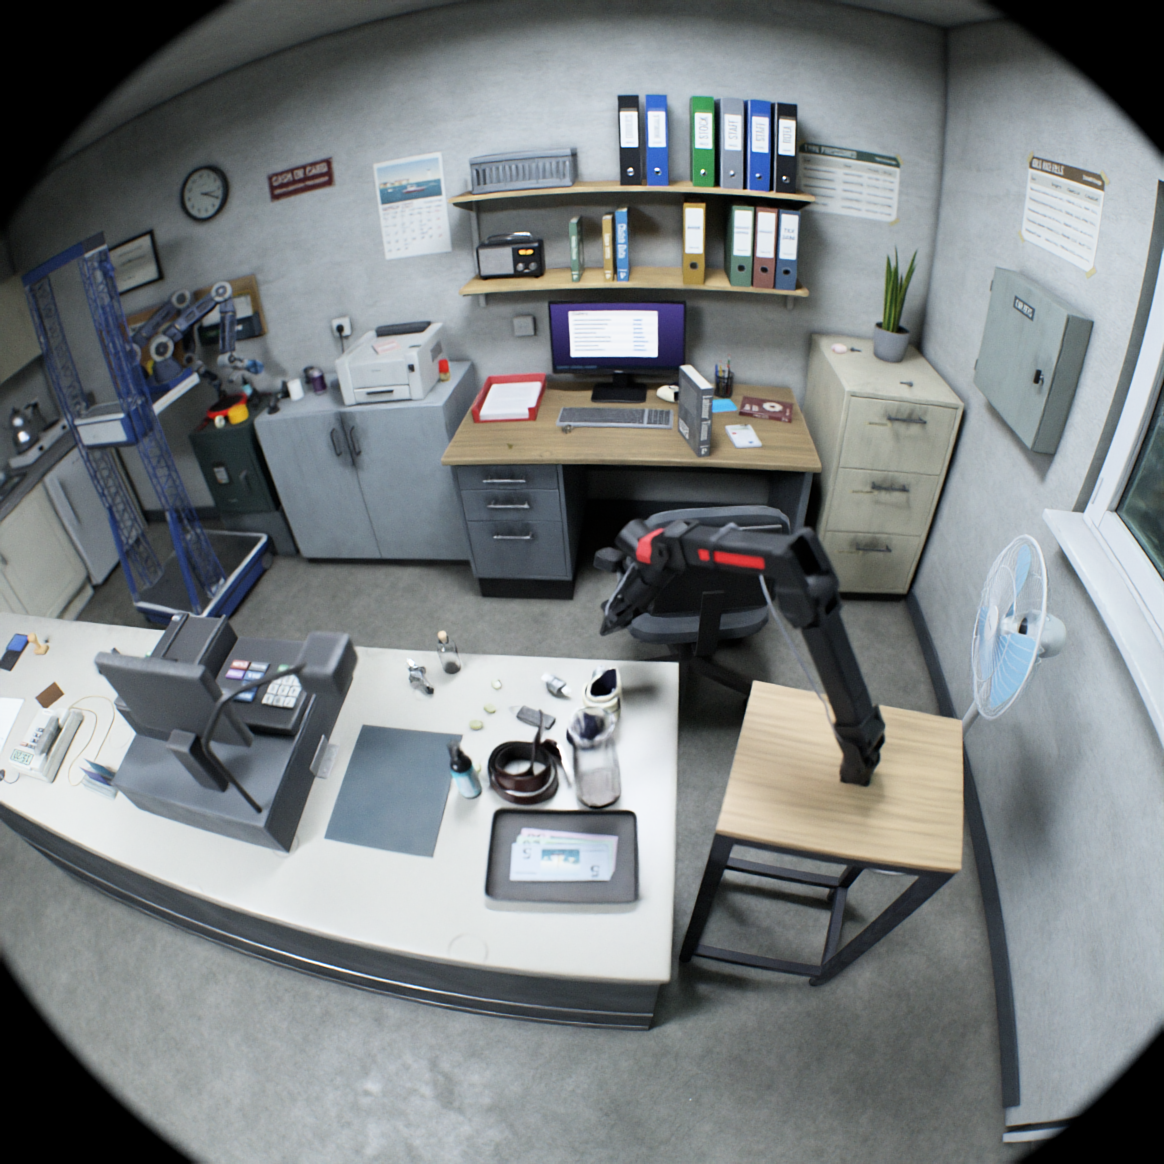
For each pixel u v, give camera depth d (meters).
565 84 1.789
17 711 1.137
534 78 1.771
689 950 1.499
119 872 1.112
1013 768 1.620
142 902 1.378
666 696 1.210
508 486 2.347
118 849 0.910
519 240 2.151
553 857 0.960
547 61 1.717
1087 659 1.288
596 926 0.877
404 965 1.052
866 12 1.401
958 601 2.136
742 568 0.932
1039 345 1.324
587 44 1.660
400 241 2.273
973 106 1.426
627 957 0.837
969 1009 1.353
